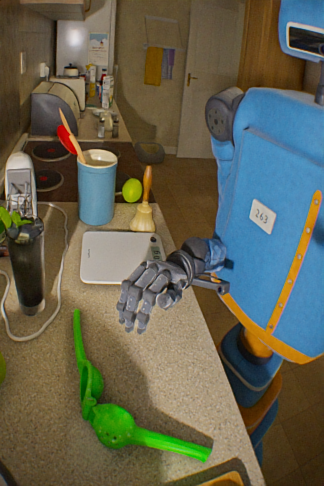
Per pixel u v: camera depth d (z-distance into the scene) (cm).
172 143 421.5
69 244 72.0
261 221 55.0
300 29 40.6
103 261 64.8
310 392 118.7
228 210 66.5
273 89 54.9
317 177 43.0
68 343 47.6
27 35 140.1
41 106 138.1
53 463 30.2
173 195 312.9
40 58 187.9
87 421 36.1
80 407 37.9
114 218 84.2
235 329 78.4
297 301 48.4
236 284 61.7
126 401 39.3
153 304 38.9
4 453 29.9
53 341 47.6
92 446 32.9
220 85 385.3
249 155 56.5
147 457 32.0
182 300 58.5
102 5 252.0
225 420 36.2
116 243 71.0
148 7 351.6
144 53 372.3
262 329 54.4
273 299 52.4
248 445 32.2
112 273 61.7
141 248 70.0
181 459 31.6
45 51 209.9
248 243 59.0
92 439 33.8
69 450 32.1
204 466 30.5
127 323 39.6
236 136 62.3
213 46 364.5
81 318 52.8
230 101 64.0
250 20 256.2
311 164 43.8
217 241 64.6
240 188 60.3
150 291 39.3
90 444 33.2
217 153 70.7
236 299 61.2
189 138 407.2
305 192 45.6
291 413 111.0
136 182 91.4
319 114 43.3
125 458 31.8
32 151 124.4
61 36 257.3
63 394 39.3
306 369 132.0
